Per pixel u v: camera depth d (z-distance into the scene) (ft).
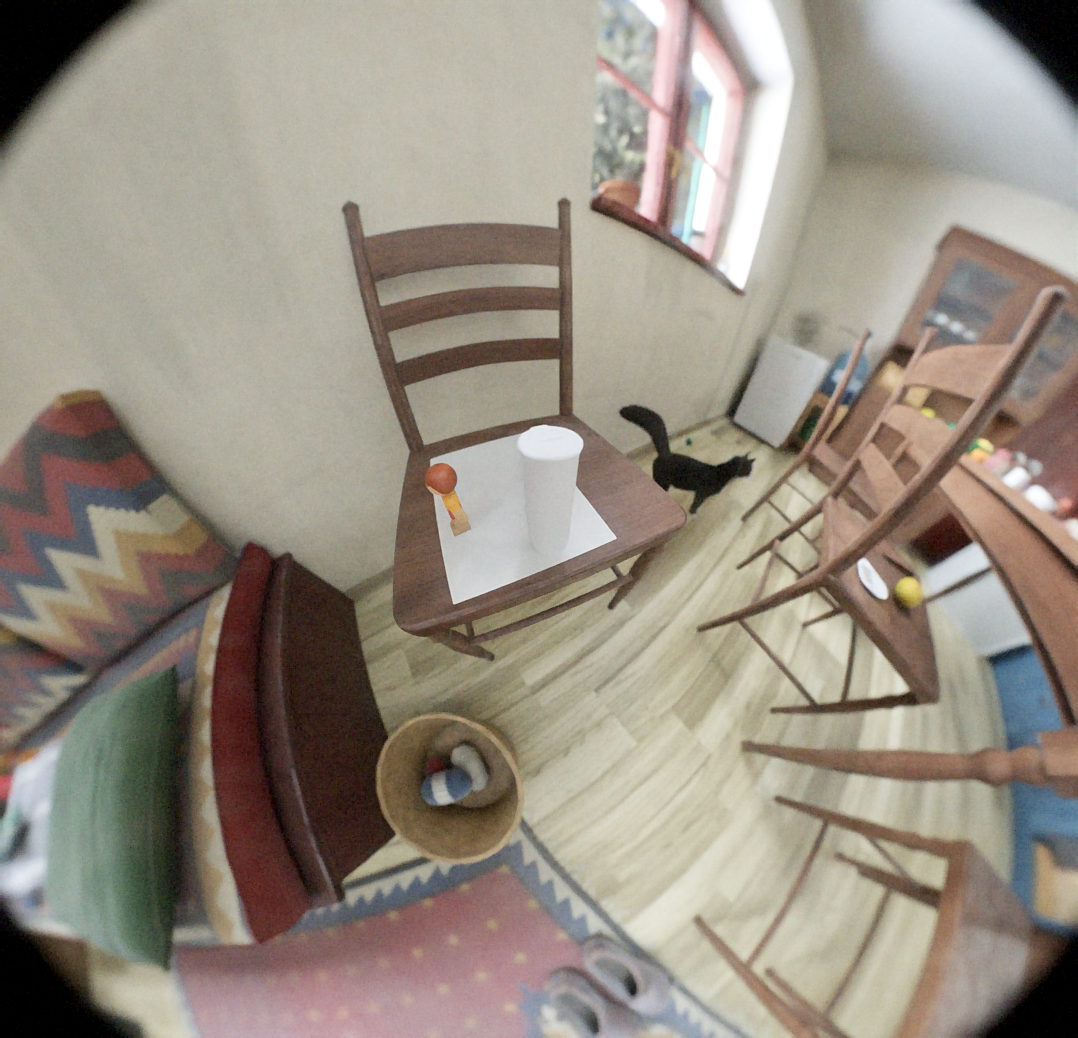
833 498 1.198
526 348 1.225
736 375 4.368
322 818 0.372
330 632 1.412
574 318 1.574
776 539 1.829
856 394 2.813
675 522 0.980
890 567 0.740
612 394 2.517
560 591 2.286
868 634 0.576
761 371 3.941
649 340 2.183
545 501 0.632
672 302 1.899
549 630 2.027
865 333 0.736
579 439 0.571
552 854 0.782
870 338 1.777
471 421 1.767
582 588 2.309
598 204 0.824
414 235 0.557
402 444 1.514
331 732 0.823
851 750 0.415
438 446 1.364
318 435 1.048
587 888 0.578
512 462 1.235
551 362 1.796
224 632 0.552
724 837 0.700
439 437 1.682
